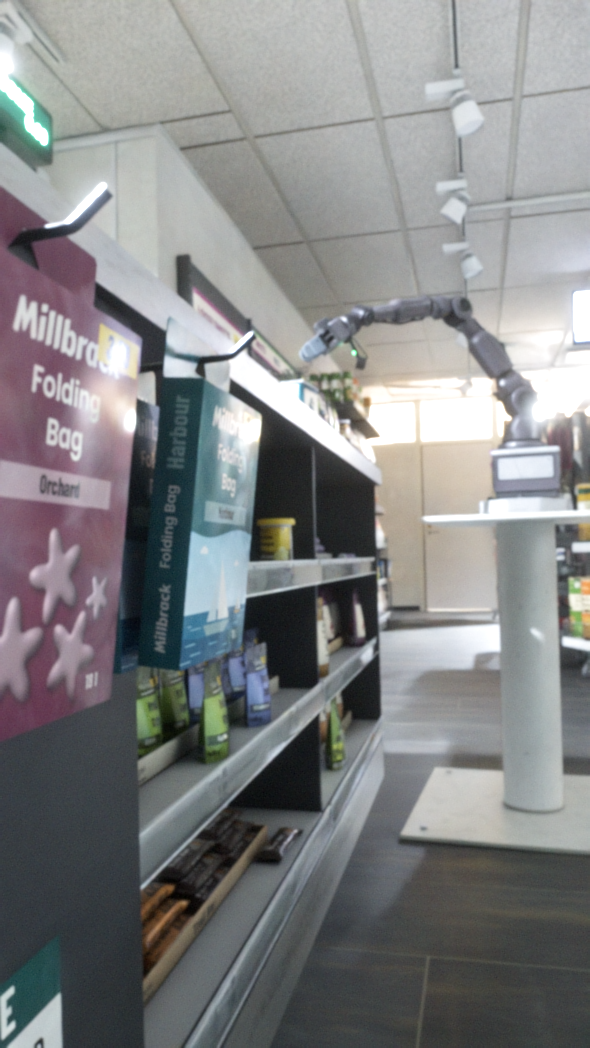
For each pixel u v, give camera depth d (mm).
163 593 390
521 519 1886
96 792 521
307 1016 1133
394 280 5412
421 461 9549
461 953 1304
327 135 3514
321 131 3479
